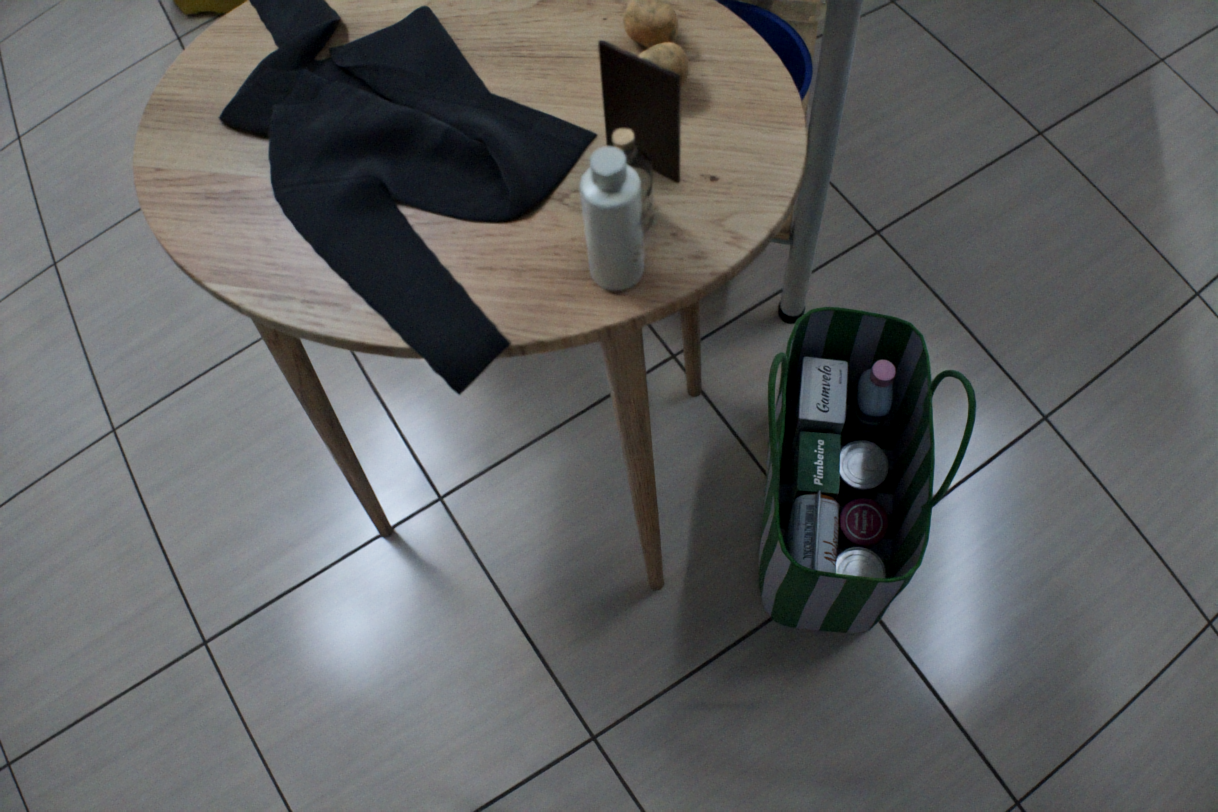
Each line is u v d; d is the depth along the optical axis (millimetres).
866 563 1365
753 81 865
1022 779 1297
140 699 1398
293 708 1390
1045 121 1804
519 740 1361
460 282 785
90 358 1668
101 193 1837
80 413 1619
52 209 1830
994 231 1696
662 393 1586
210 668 1419
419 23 903
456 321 767
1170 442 1506
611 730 1363
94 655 1429
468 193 820
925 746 1328
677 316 1646
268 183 841
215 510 1531
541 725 1370
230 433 1589
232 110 861
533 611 1442
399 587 1466
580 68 880
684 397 1581
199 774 1347
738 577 1451
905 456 1438
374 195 814
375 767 1350
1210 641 1358
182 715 1387
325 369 1633
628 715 1372
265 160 853
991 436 1528
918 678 1372
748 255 786
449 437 1569
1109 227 1692
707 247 789
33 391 1645
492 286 782
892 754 1327
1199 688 1328
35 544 1515
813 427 1383
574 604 1445
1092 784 1283
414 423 1582
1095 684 1347
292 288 791
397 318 771
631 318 764
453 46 887
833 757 1330
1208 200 1715
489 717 1377
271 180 839
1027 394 1557
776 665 1392
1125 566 1422
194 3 1987
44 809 1317
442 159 829
